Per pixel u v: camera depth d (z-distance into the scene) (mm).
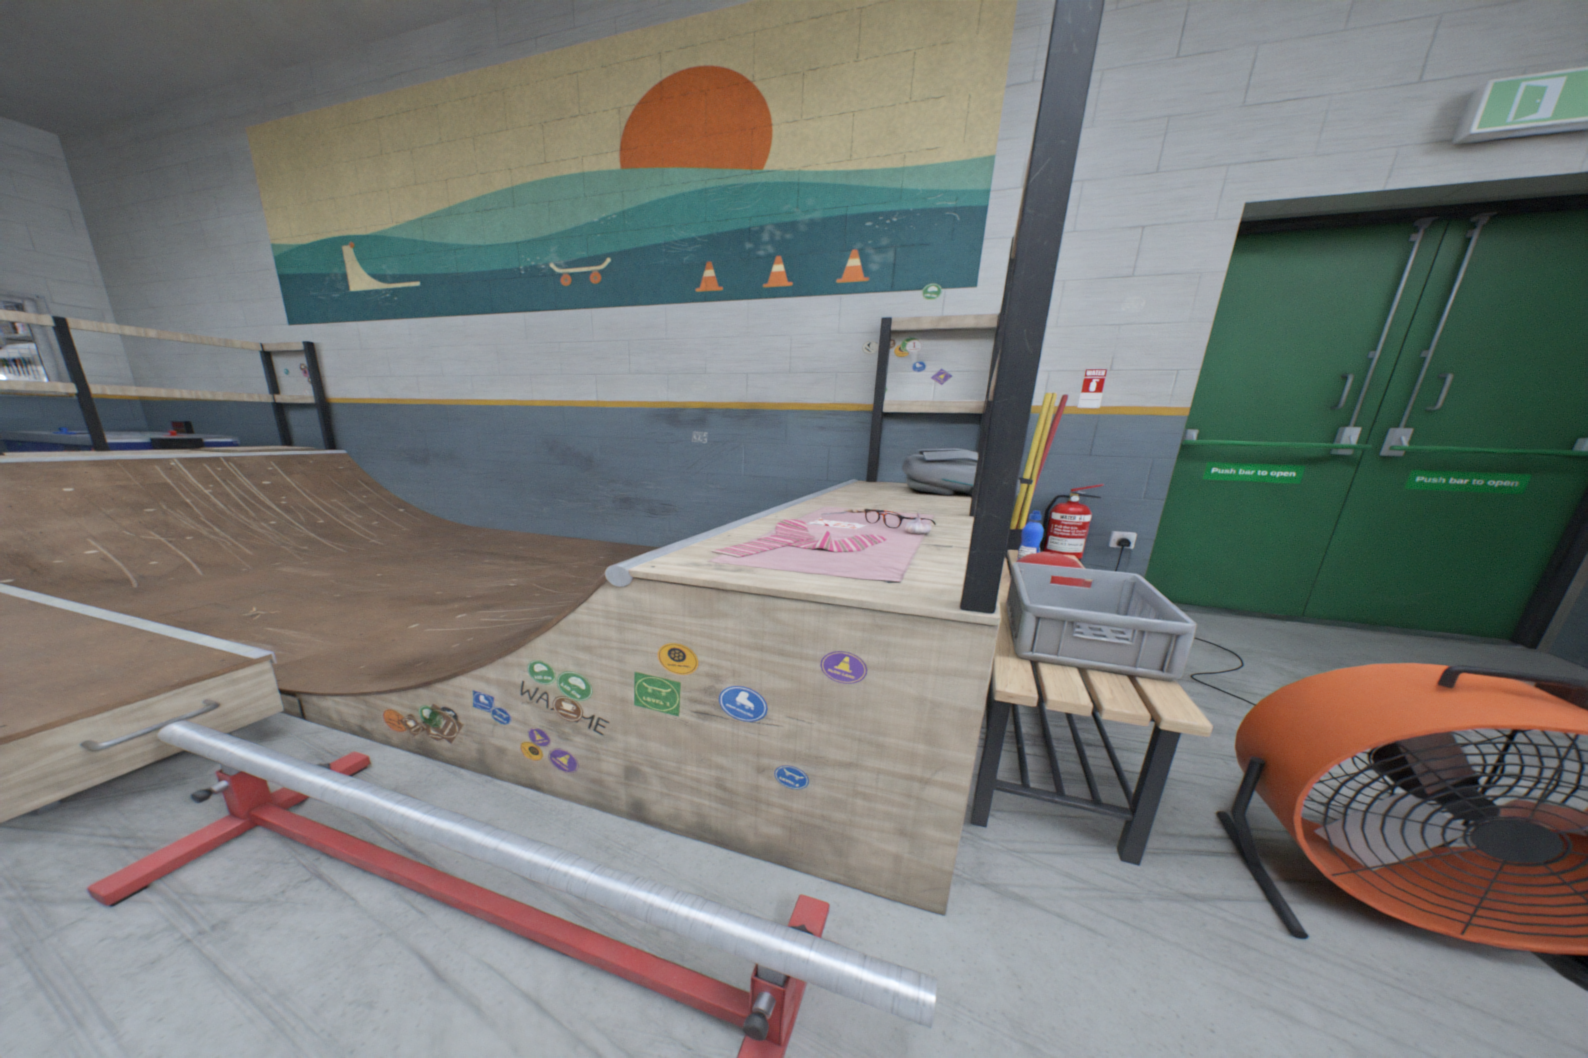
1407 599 2167
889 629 734
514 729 1060
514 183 2712
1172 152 1851
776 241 2365
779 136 2248
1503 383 1911
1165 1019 696
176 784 1084
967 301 2181
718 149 2342
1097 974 752
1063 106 526
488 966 739
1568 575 1943
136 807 1018
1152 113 1841
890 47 2037
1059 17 509
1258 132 1767
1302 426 2130
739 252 2432
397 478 3582
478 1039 652
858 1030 673
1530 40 1531
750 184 2337
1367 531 2151
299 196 3204
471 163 2762
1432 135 1642
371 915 810
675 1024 674
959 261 2152
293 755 1187
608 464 2985
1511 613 2072
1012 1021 688
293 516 2983
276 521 2886
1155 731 892
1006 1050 656
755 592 785
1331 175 1737
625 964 703
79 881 855
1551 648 1979
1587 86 1476
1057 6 508
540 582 2269
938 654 720
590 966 743
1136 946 795
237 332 3722
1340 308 2000
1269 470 2203
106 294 4101
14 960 730
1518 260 1820
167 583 2116
